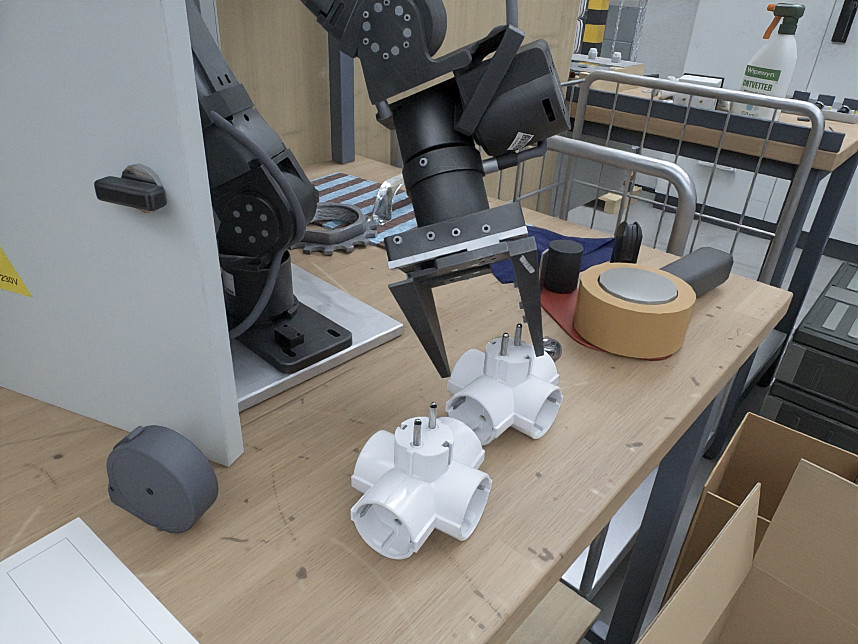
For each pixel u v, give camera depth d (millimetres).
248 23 926
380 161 1236
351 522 407
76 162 364
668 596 1373
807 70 2932
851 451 1529
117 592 354
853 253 3089
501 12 1344
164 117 326
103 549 379
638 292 589
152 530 394
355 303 635
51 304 435
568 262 675
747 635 959
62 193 381
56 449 453
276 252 527
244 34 928
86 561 371
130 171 346
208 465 380
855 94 2843
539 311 459
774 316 685
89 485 425
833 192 1802
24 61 345
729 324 659
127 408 458
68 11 318
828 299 1645
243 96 508
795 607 885
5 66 351
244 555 381
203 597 356
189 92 327
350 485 435
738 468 1419
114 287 402
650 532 911
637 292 589
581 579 1218
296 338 540
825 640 869
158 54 310
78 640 329
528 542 400
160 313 397
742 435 1383
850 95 2856
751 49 3054
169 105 321
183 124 328
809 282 1929
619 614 1013
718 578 802
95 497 416
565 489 441
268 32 955
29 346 469
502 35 426
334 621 346
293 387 530
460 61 414
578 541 409
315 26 1013
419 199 457
